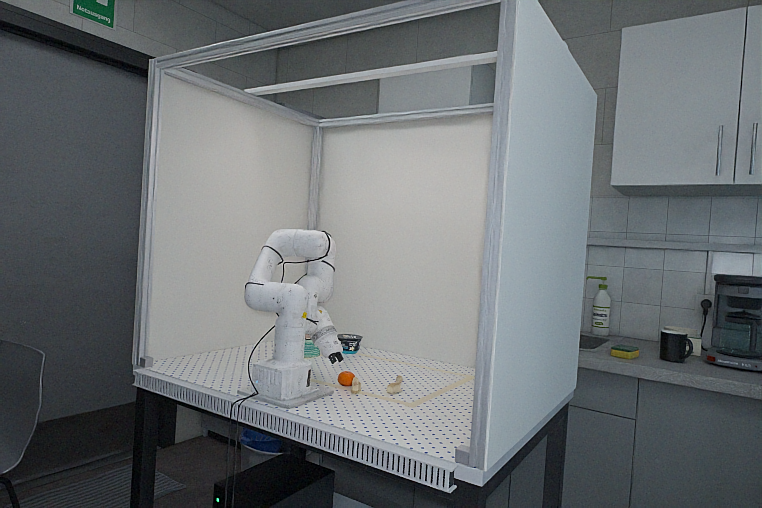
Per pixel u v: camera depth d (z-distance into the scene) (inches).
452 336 73.52
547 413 52.71
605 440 67.82
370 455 42.02
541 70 43.11
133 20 104.26
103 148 103.89
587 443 69.08
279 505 60.02
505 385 40.48
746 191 74.10
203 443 119.82
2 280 90.98
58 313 98.93
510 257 39.46
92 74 101.23
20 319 93.69
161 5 108.98
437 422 48.13
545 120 45.10
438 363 73.08
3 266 90.97
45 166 95.44
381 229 80.27
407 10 42.33
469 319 72.19
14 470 94.43
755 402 58.92
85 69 100.10
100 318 105.60
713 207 80.66
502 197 37.78
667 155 73.14
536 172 43.82
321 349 59.24
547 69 44.59
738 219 78.80
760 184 67.49
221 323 72.73
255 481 64.47
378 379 62.20
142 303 60.99
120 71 105.71
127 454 111.04
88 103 100.97
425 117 75.26
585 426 69.27
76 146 99.66
